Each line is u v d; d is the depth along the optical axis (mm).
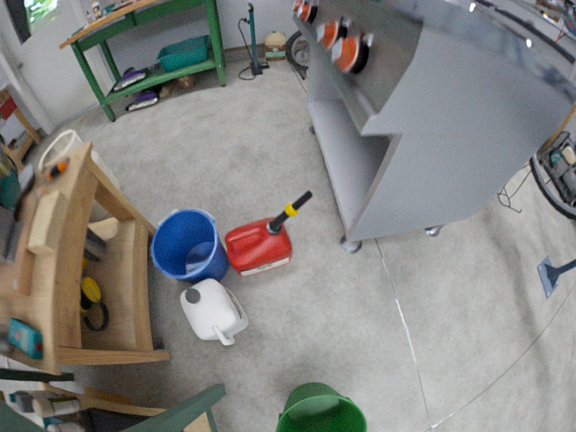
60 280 304
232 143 1230
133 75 1285
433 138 374
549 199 644
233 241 729
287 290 853
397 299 828
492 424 455
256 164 1152
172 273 700
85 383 548
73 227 386
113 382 590
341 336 765
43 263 281
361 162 923
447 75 249
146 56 1450
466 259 902
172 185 1089
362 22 322
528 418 390
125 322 548
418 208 642
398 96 288
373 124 336
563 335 584
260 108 1393
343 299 835
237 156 1180
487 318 747
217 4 1270
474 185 568
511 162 474
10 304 213
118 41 1194
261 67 1669
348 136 1000
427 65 238
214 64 1363
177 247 829
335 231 976
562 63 199
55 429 183
